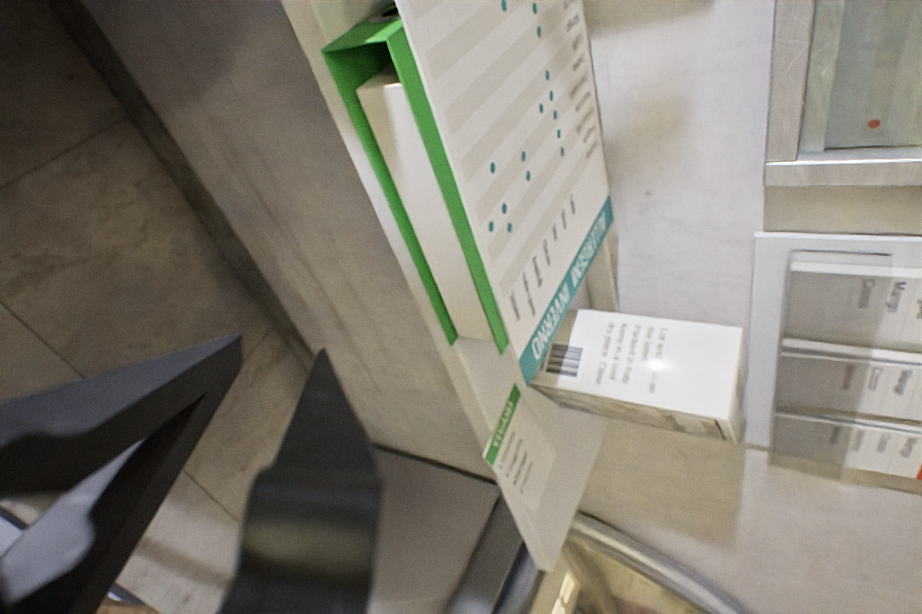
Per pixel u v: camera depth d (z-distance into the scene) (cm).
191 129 107.4
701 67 59.0
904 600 107.1
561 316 62.6
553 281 59.5
